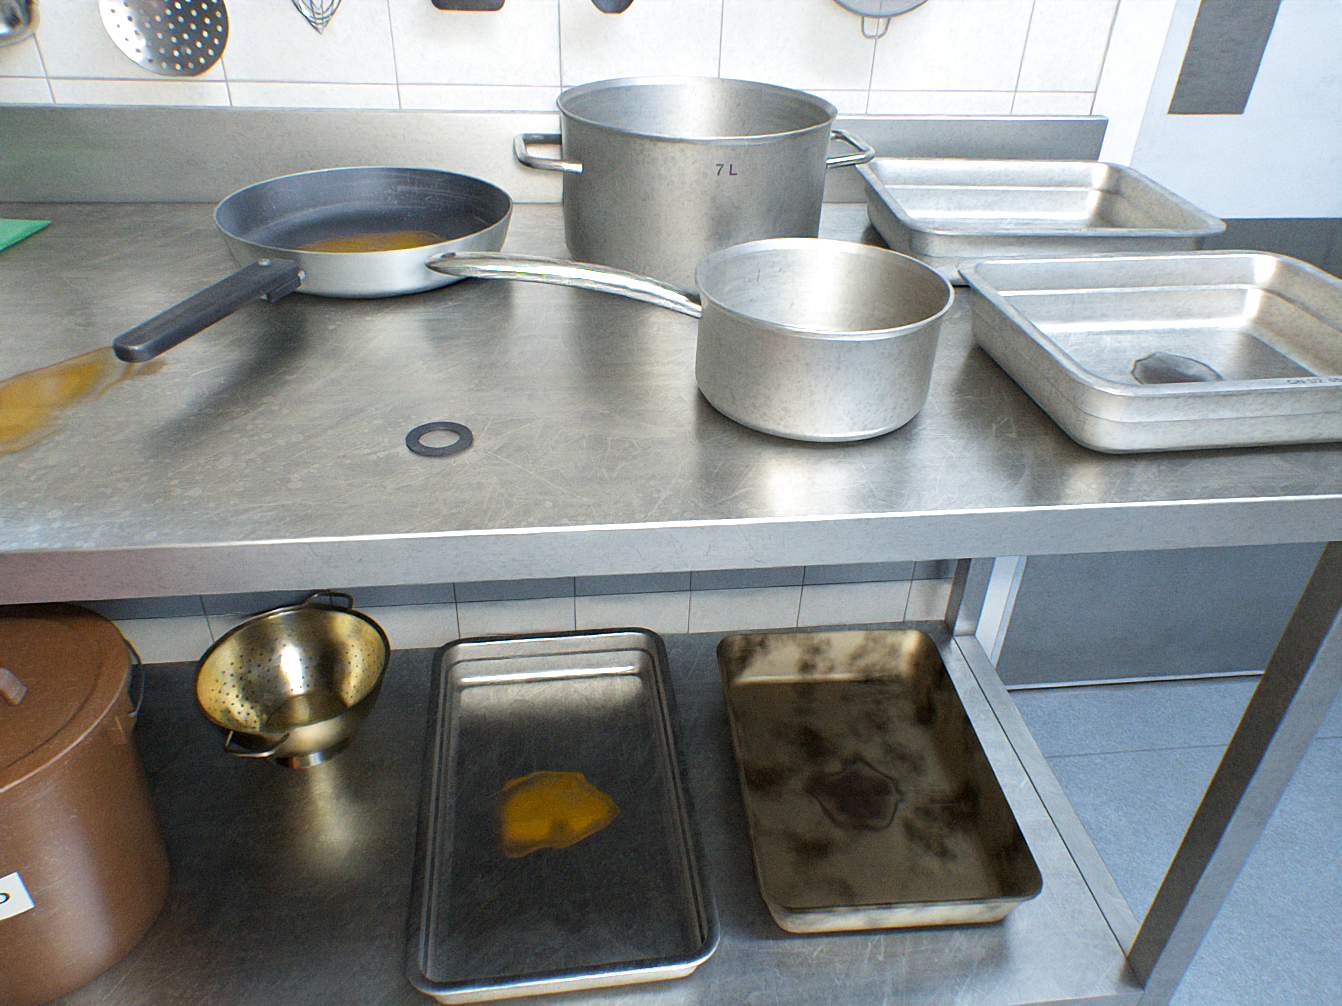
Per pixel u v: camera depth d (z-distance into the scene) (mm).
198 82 1077
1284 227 1330
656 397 766
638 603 1551
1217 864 959
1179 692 1785
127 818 1018
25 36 988
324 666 1385
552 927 1112
